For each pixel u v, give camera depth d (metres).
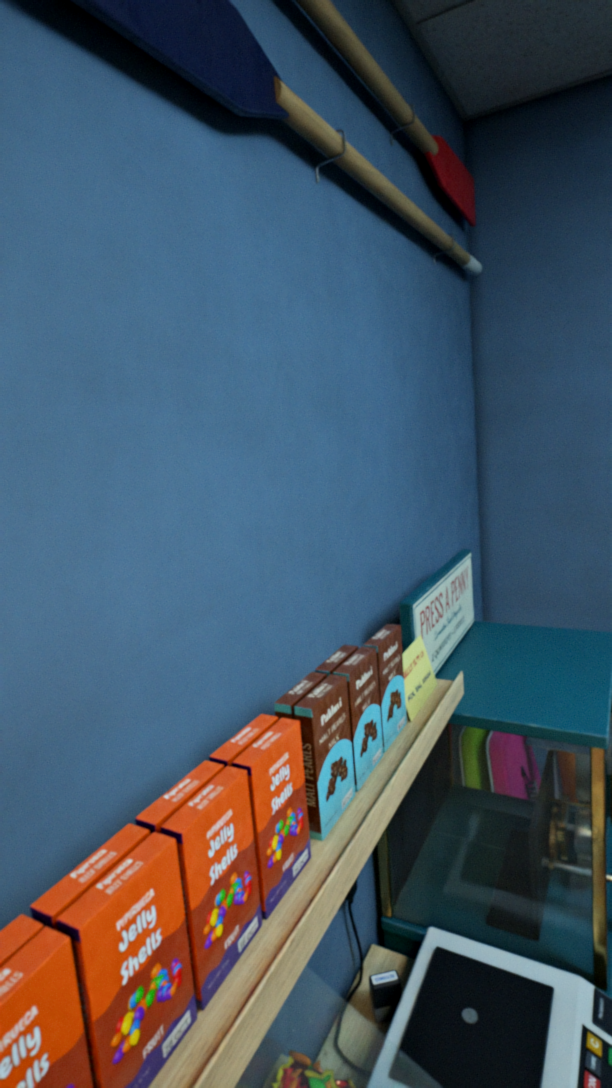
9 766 0.515
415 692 0.943
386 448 1.310
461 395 1.889
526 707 1.077
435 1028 0.931
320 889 0.562
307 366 0.993
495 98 1.816
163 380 0.687
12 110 0.521
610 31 1.538
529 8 1.425
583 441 1.913
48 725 0.550
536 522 2.021
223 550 0.787
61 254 0.565
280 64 0.920
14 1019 0.329
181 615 0.713
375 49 1.263
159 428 0.681
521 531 2.049
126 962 0.402
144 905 0.416
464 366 1.924
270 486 0.890
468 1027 0.929
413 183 1.481
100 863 0.425
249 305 0.843
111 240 0.619
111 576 0.617
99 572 0.603
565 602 2.018
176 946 0.445
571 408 1.914
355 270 1.167
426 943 1.096
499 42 1.545
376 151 1.266
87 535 0.590
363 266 1.202
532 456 1.994
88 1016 0.378
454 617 1.370
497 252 1.945
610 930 1.157
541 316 1.913
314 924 0.545
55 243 0.559
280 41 0.920
